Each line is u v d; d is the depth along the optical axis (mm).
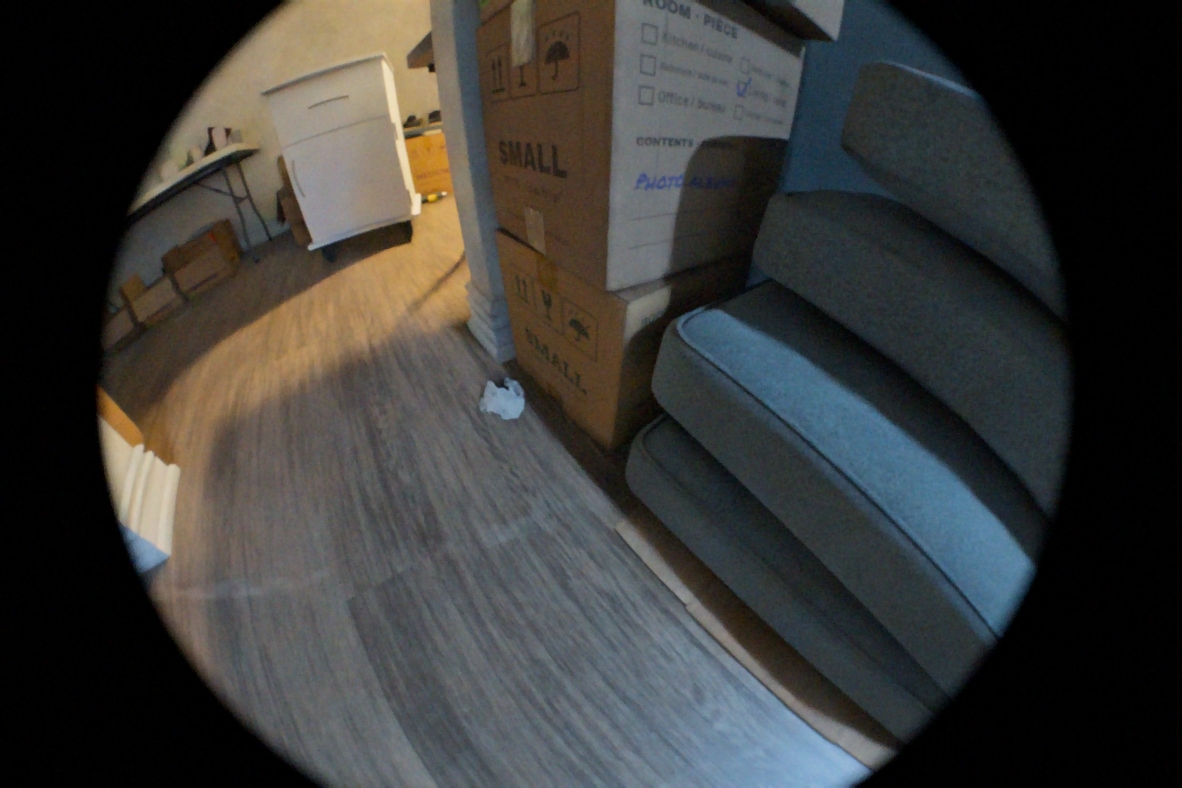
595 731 261
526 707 281
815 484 217
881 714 177
